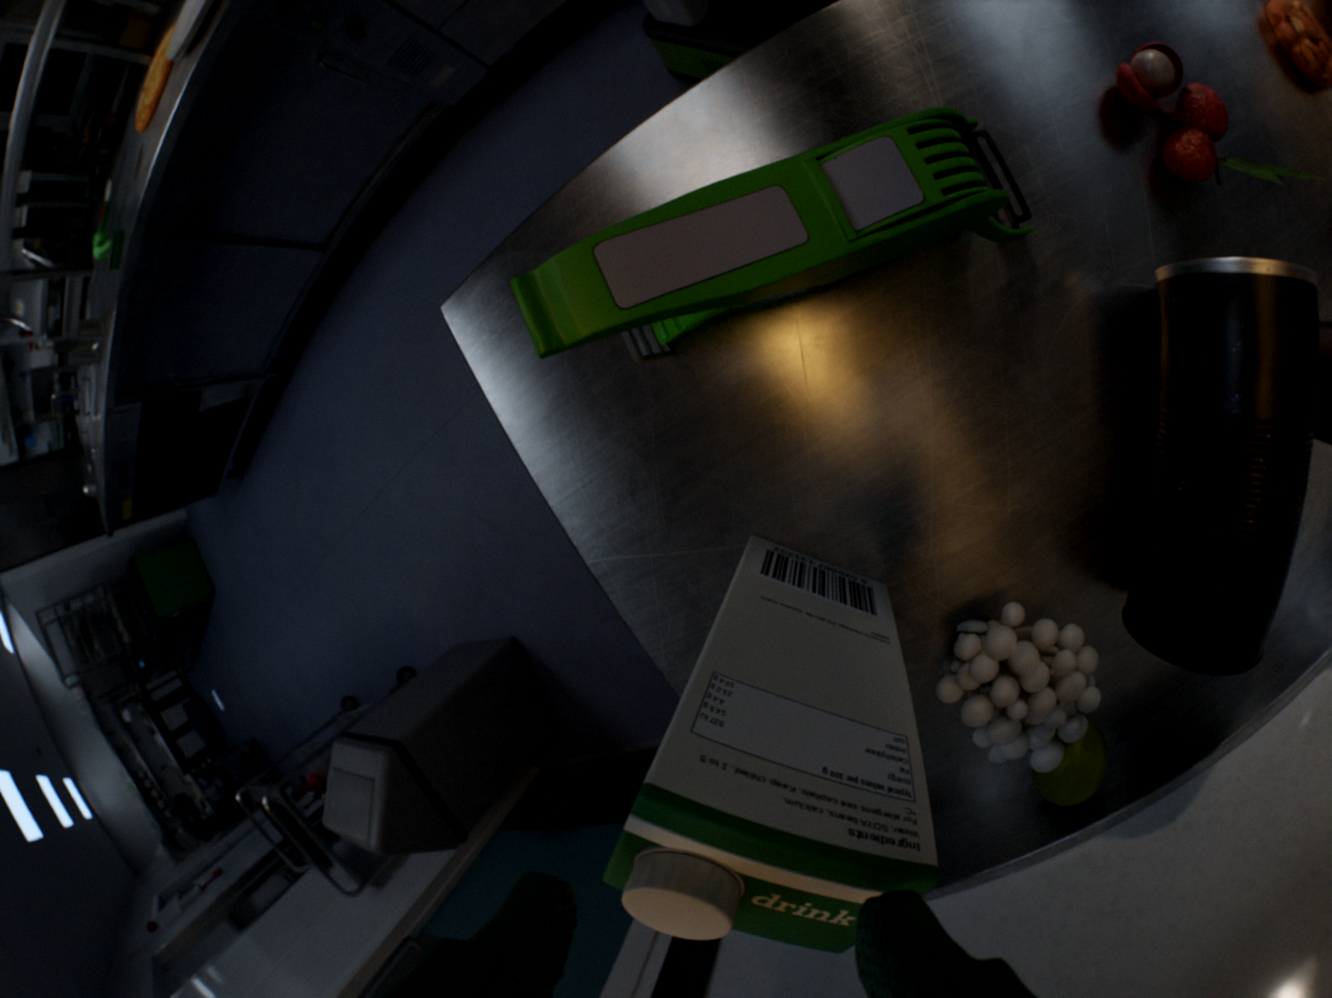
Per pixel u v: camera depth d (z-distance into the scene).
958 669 0.219
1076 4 0.155
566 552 1.395
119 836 1.845
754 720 0.139
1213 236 0.166
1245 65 0.114
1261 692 0.163
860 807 0.111
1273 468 0.112
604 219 0.265
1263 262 0.100
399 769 0.922
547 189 1.180
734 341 0.262
